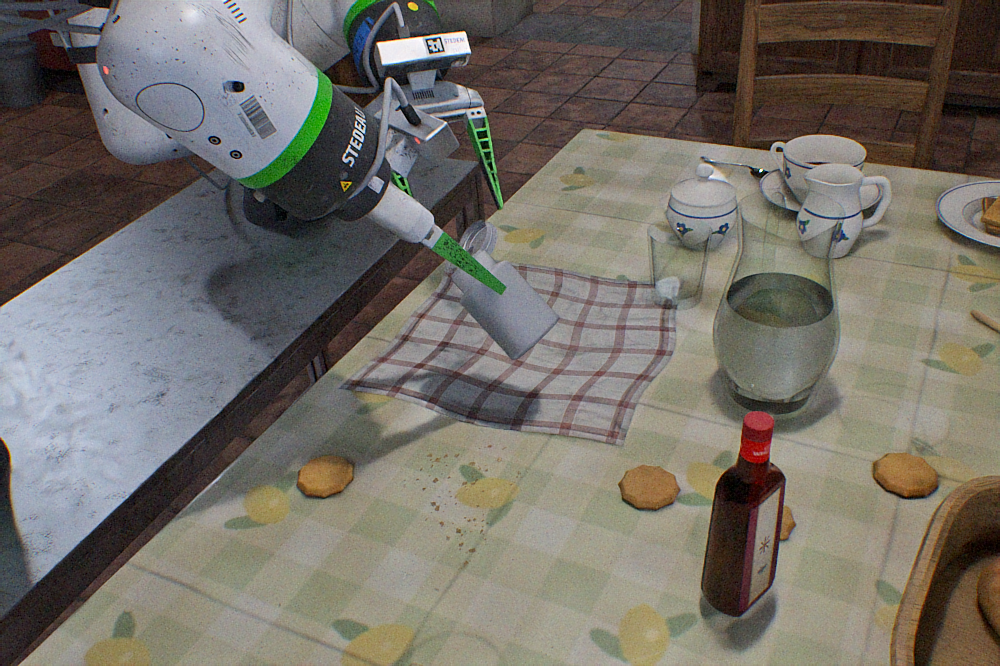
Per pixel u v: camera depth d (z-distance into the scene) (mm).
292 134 644
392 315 1081
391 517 810
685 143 1432
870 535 756
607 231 1214
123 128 1276
